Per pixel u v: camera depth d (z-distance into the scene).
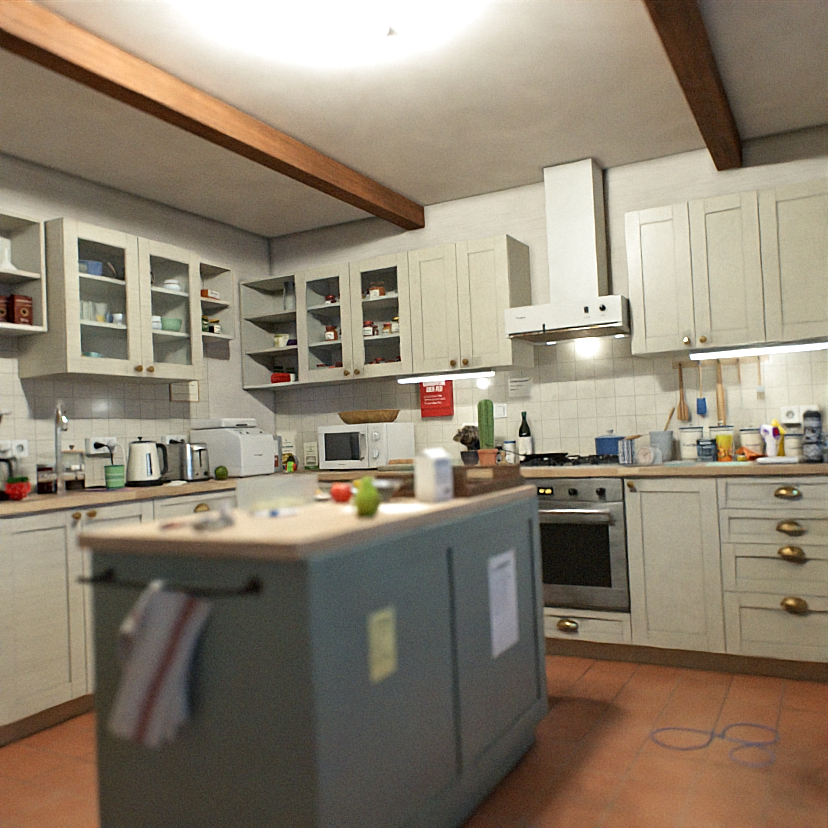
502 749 2.310
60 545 3.035
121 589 1.765
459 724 2.062
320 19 2.528
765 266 3.421
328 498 2.403
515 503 2.513
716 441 3.607
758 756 2.478
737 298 3.483
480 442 4.086
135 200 4.210
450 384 4.522
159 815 1.704
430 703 1.942
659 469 3.377
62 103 3.056
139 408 4.157
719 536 3.284
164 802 1.697
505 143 3.687
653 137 3.693
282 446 4.880
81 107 3.099
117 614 1.771
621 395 4.072
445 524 2.050
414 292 4.281
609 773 2.404
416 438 4.668
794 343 3.409
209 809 1.633
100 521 3.207
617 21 2.622
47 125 3.255
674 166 3.947
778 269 3.395
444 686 2.015
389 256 4.360
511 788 2.332
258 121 3.292
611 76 3.031
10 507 2.829
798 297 3.364
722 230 3.515
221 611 1.618
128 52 2.685
